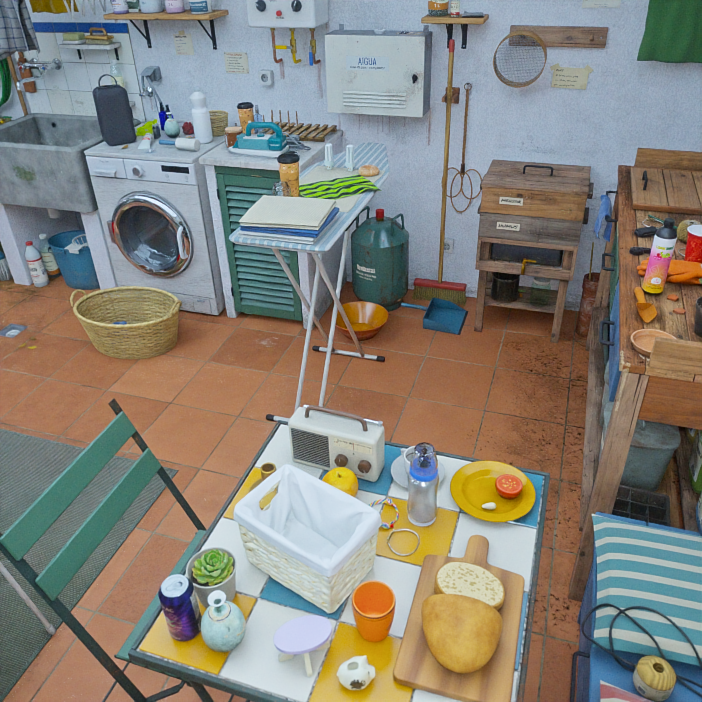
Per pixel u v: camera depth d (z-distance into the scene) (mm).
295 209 2223
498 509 1386
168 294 3293
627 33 2720
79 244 3771
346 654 1131
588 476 2112
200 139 3213
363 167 2683
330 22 3073
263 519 1280
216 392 2962
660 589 1447
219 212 3168
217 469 2551
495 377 2990
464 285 3485
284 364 3129
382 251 3278
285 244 2155
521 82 2872
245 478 1495
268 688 1085
